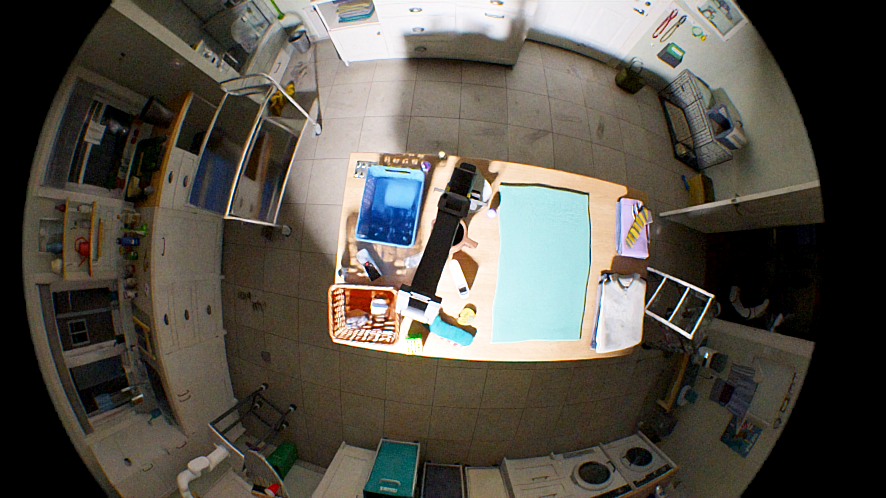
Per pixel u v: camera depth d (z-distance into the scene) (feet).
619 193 2.804
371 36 4.850
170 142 3.444
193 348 4.756
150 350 3.393
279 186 5.430
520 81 5.801
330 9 4.040
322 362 6.128
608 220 2.819
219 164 3.807
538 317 2.874
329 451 6.122
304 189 6.201
